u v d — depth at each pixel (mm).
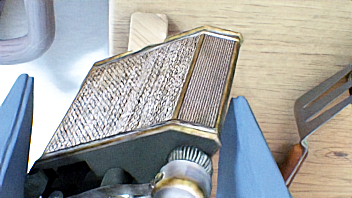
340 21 281
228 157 114
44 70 581
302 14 278
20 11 625
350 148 377
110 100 122
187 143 102
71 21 623
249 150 104
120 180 106
